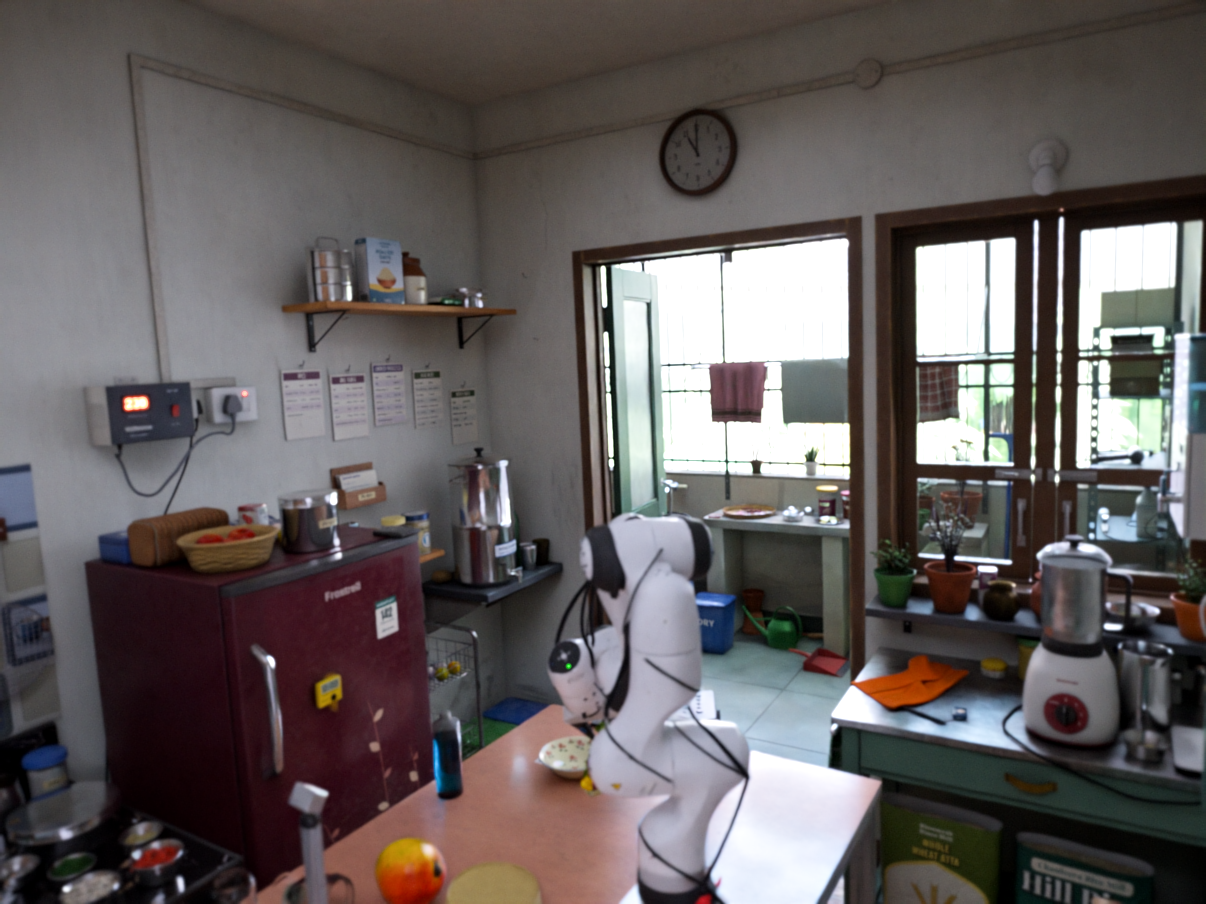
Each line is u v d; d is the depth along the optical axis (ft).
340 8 7.310
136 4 6.696
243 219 7.592
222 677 5.520
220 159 7.378
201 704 5.690
